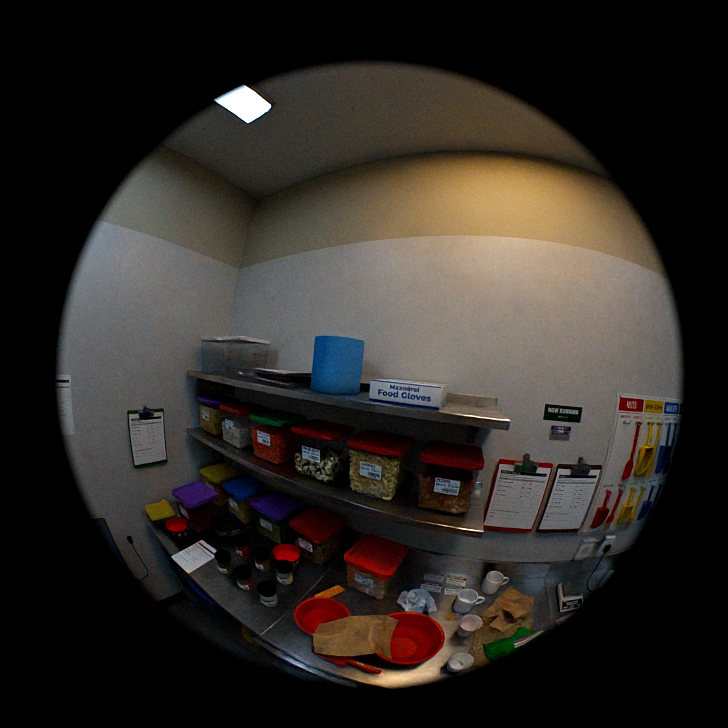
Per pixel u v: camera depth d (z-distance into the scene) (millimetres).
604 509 559
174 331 1045
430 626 475
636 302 556
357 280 1050
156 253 833
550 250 726
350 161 1049
